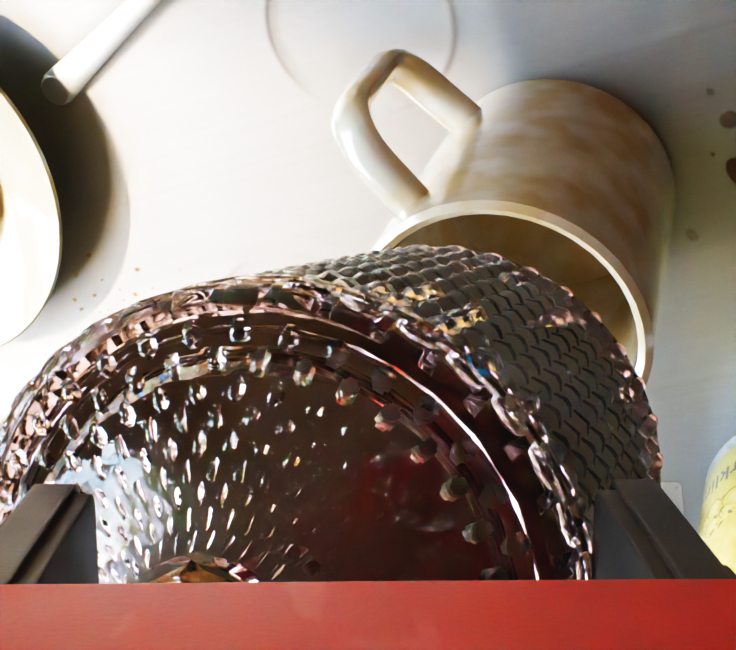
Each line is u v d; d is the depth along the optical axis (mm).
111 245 506
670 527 150
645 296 350
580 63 418
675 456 485
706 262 441
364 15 429
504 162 365
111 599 97
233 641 89
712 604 95
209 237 492
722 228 433
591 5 407
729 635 90
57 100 475
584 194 357
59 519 158
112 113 475
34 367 550
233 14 442
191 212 488
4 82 481
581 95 408
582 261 447
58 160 492
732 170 421
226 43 448
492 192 349
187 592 98
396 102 442
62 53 468
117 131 478
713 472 456
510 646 88
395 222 361
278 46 443
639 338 353
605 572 164
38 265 502
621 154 387
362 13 429
